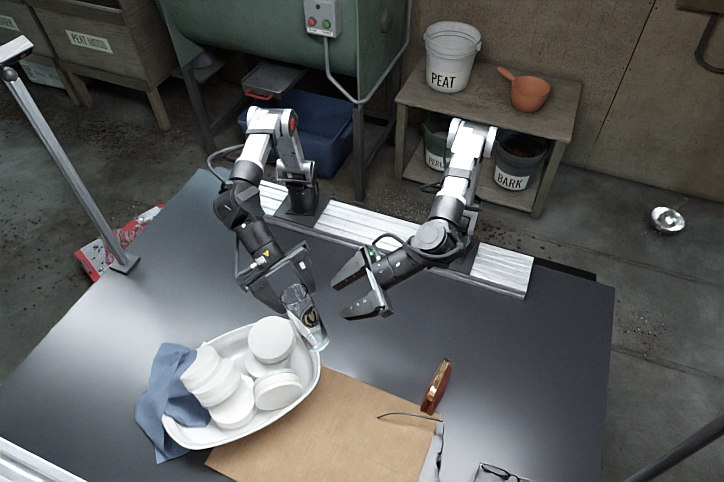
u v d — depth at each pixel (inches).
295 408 42.56
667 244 94.28
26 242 94.67
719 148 93.75
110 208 100.70
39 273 89.75
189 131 117.57
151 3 102.00
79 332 47.60
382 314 34.54
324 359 45.80
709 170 97.64
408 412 42.32
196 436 40.59
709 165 96.91
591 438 40.94
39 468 13.70
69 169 42.73
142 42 102.78
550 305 49.66
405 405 42.73
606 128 99.95
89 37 104.32
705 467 67.54
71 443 40.67
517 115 87.34
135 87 109.19
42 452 40.18
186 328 47.93
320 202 56.74
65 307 84.92
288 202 56.52
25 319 83.31
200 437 40.53
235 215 34.48
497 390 43.77
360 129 87.27
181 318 48.67
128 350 46.35
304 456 39.92
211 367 40.46
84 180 106.29
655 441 69.92
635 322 82.91
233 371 40.51
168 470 39.32
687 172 99.78
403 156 101.16
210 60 102.94
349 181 105.94
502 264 51.14
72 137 116.20
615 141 101.19
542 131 84.31
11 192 103.85
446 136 105.61
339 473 39.06
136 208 100.69
